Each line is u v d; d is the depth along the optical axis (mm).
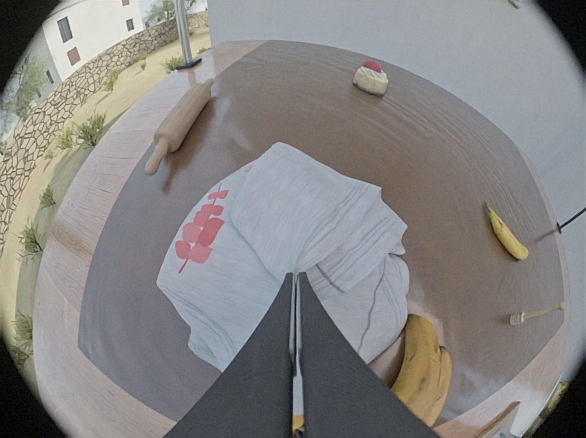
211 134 233
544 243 226
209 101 275
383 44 573
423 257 180
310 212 123
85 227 149
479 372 107
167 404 84
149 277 142
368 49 619
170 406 84
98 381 65
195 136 230
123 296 127
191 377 107
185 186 192
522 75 284
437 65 560
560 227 287
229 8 472
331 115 275
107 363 84
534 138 519
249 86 305
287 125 252
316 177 146
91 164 197
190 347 112
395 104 334
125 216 166
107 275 132
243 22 552
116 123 251
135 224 164
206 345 111
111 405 55
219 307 114
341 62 431
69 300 99
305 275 93
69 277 113
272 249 118
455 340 134
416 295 160
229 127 242
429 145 279
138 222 166
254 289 116
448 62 517
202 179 198
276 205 128
